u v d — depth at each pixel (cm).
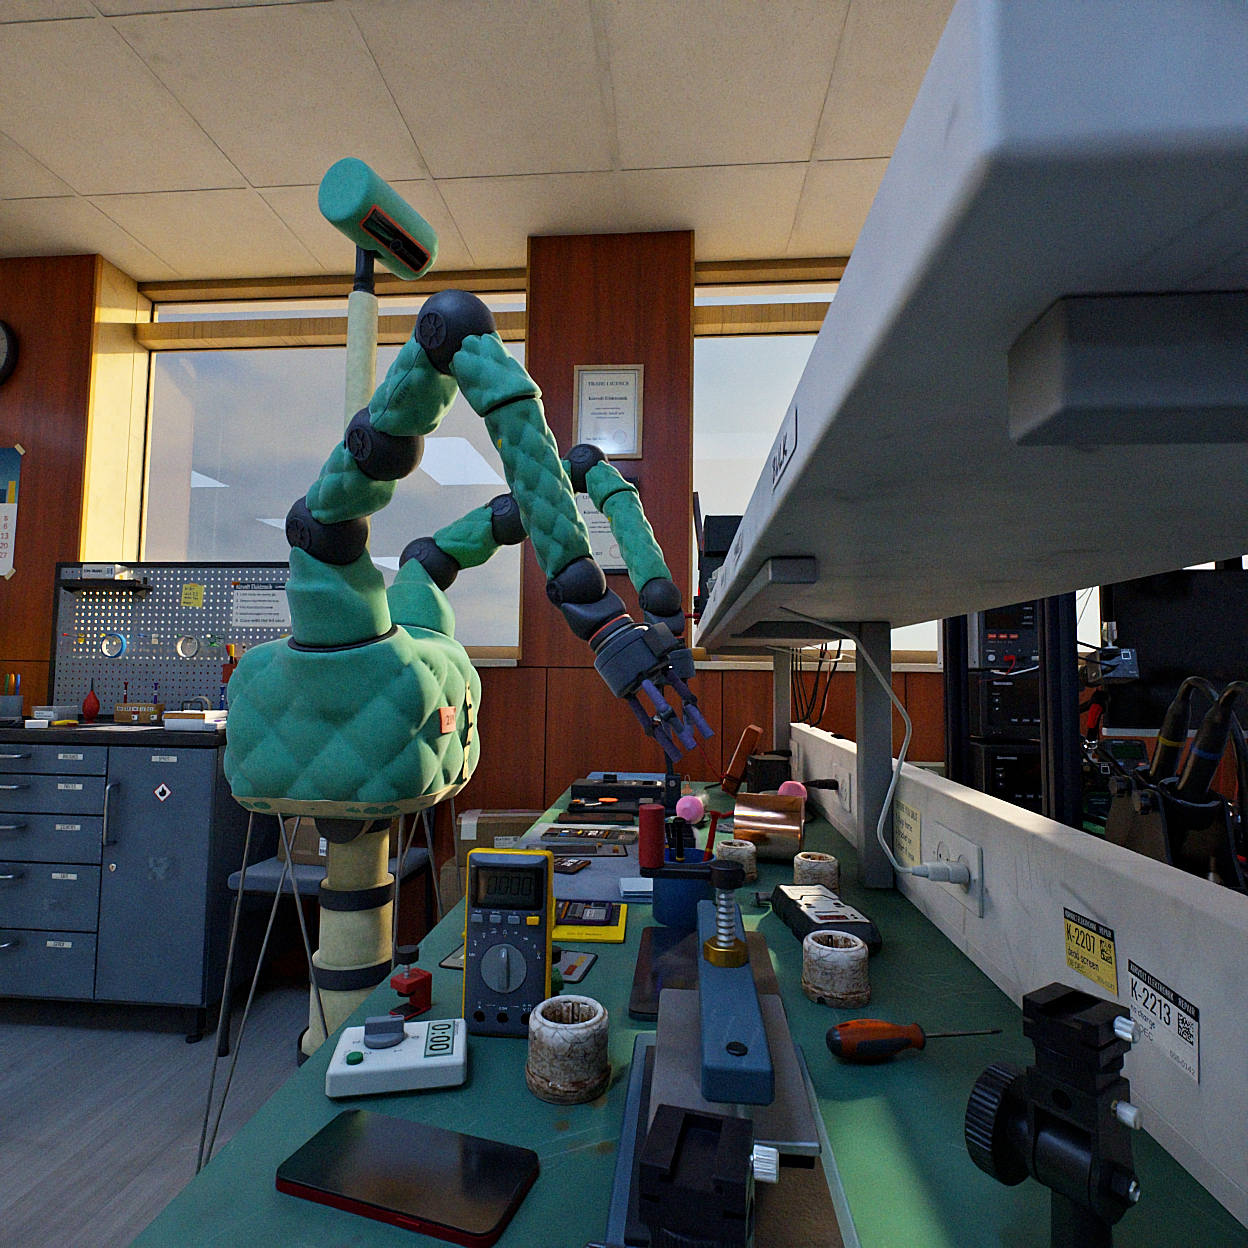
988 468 25.9
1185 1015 40.8
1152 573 50.7
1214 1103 38.6
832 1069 51.7
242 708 109.4
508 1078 50.0
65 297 267.6
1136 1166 41.8
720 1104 31.8
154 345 289.4
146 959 194.8
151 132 206.6
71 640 252.5
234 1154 41.8
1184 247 12.5
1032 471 26.2
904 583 57.9
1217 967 38.5
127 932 195.7
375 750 105.4
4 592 261.9
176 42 176.8
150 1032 203.8
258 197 234.1
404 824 220.5
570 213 240.6
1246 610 153.1
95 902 197.0
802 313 263.2
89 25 172.1
